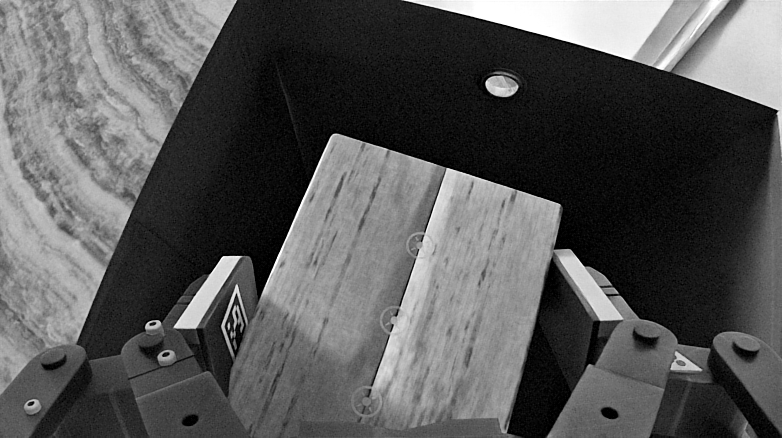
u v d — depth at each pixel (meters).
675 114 0.272
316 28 0.293
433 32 0.270
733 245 0.257
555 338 0.118
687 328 0.283
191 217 0.270
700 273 0.285
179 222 0.257
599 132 0.311
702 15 0.811
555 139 0.334
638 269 0.373
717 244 0.273
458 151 0.386
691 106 0.261
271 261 0.458
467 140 0.367
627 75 0.256
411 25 0.270
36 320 0.506
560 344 0.114
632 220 0.411
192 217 0.271
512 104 0.312
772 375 0.073
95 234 0.541
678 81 0.248
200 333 0.097
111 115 0.592
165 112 0.594
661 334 0.087
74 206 0.551
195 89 0.237
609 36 0.979
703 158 0.301
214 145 0.274
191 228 0.273
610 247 0.443
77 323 0.507
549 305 0.123
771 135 0.241
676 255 0.320
